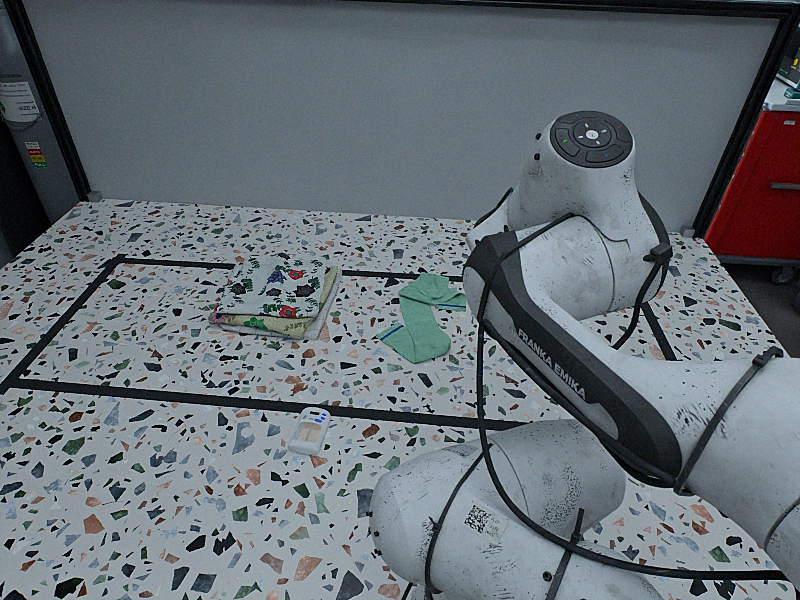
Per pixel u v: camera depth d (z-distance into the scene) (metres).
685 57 1.283
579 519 0.393
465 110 1.401
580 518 0.393
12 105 1.977
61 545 0.789
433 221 1.591
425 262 1.415
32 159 2.110
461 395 1.045
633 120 1.384
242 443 0.942
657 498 0.876
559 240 0.448
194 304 1.249
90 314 1.210
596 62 1.305
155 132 1.504
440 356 1.131
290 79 1.385
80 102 1.466
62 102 1.470
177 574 0.761
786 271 2.830
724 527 0.839
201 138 1.505
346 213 1.616
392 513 0.446
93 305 1.236
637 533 0.827
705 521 0.846
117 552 0.783
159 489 0.866
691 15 1.228
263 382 1.058
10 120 2.020
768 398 0.289
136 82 1.420
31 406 0.995
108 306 1.235
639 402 0.323
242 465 0.906
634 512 0.855
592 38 1.273
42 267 1.352
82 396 1.018
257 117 1.455
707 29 1.243
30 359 1.092
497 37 1.287
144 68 1.396
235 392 1.036
